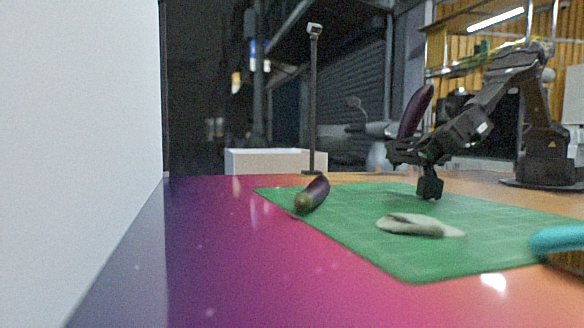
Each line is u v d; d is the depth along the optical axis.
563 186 0.920
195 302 0.295
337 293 0.314
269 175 1.183
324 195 0.671
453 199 0.760
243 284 0.331
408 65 4.098
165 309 0.283
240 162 2.110
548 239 0.404
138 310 0.281
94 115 0.351
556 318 0.275
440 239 0.470
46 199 0.233
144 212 0.624
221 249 0.430
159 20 1.071
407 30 4.107
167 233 0.496
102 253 0.372
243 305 0.291
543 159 0.923
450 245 0.445
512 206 0.691
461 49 4.466
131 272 0.357
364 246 0.438
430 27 3.325
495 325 0.264
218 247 0.437
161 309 0.283
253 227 0.531
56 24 0.256
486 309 0.288
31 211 0.211
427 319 0.272
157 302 0.295
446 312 0.283
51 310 0.238
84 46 0.323
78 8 0.307
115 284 0.329
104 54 0.396
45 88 0.235
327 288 0.324
